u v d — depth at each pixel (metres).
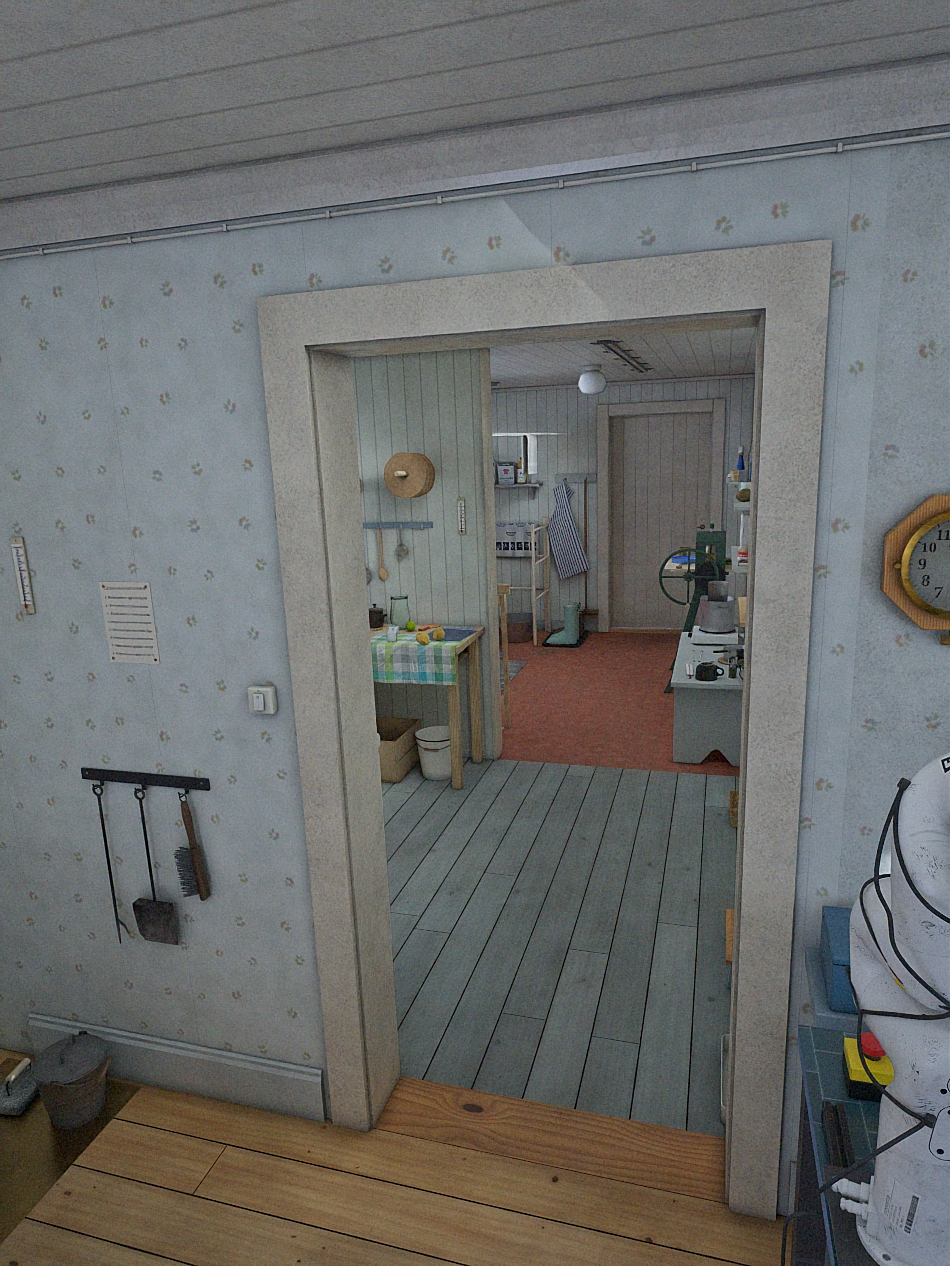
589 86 1.388
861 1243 0.984
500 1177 2.105
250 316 1.826
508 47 1.239
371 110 1.450
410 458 4.386
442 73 1.317
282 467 1.868
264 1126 2.294
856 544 1.584
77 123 1.455
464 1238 1.948
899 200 1.437
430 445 4.558
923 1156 0.909
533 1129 2.248
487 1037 2.603
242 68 1.272
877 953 0.931
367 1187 2.092
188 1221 2.019
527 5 1.122
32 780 2.335
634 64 1.313
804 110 1.420
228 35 1.170
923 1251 0.934
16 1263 1.931
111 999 2.449
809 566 1.599
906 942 0.875
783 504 1.586
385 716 5.034
